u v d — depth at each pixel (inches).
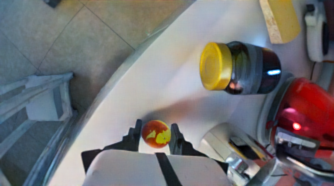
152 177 2.84
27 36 25.47
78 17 30.21
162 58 6.50
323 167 9.47
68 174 6.30
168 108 7.30
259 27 8.05
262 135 10.65
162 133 5.91
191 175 3.11
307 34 10.36
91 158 3.74
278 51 9.45
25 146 31.80
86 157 3.70
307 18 9.47
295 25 8.14
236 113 9.23
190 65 7.06
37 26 26.05
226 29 7.21
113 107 6.33
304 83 7.86
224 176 3.22
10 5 19.79
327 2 11.64
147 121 7.10
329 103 5.79
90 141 6.34
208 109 8.21
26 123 23.19
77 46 32.41
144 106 6.83
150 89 6.71
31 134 32.18
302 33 10.73
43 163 14.51
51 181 5.98
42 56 29.06
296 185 11.17
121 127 6.72
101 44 34.68
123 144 4.51
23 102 12.18
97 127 6.29
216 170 3.46
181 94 7.33
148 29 37.83
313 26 9.38
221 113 8.69
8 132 28.13
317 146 5.84
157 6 36.64
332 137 5.00
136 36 37.31
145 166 3.22
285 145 8.18
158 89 6.84
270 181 14.33
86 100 37.11
